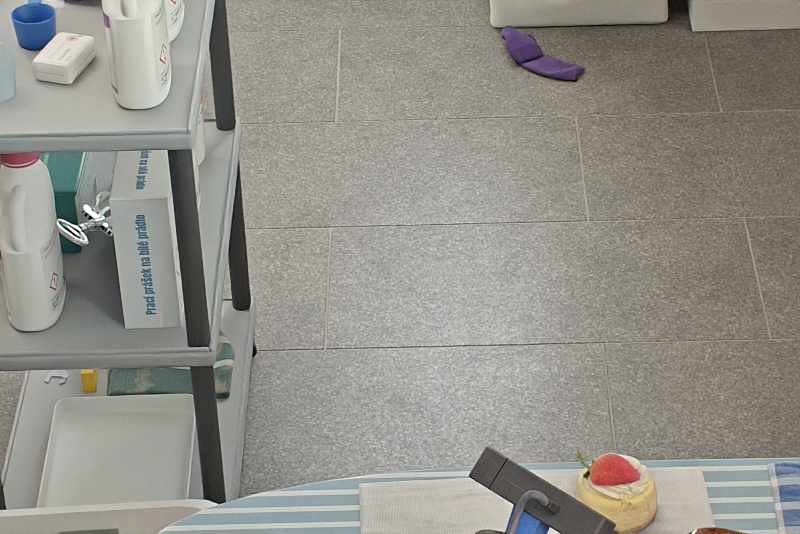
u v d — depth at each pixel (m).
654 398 3.728
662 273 4.019
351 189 4.274
